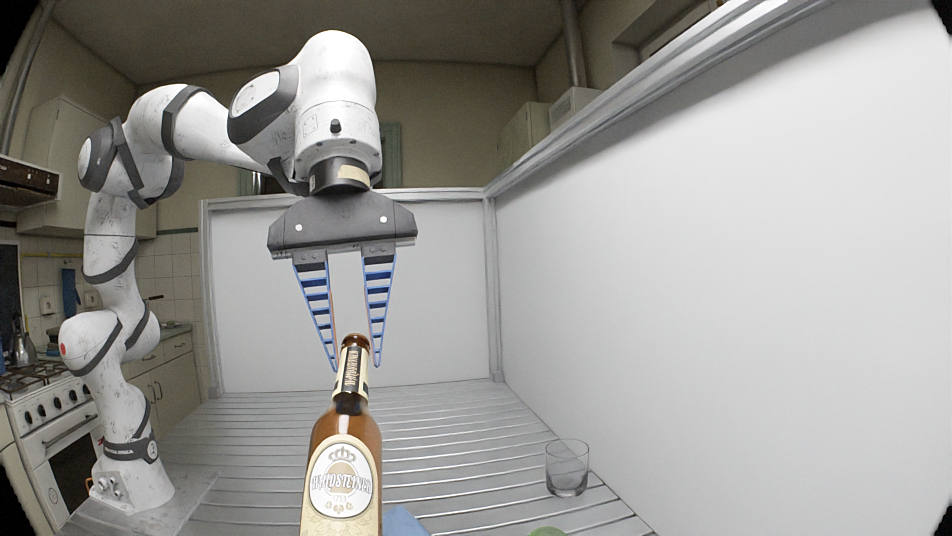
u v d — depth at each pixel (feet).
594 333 2.561
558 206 3.040
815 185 0.995
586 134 2.407
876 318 0.796
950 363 0.514
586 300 2.660
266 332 4.445
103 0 3.554
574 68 6.183
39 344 3.876
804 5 0.836
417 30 7.141
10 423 1.814
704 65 1.358
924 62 0.489
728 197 1.388
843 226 0.906
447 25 7.040
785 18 0.928
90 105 5.189
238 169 7.563
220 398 4.104
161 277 7.249
